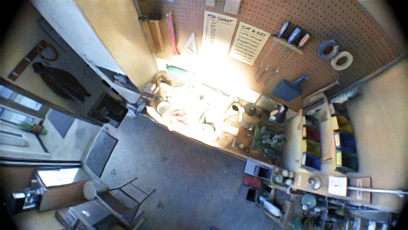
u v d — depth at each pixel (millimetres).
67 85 806
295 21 336
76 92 967
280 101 885
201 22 540
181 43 740
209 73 955
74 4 213
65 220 483
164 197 1399
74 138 1495
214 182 1566
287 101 784
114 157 1518
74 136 1509
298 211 768
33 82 457
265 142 857
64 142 1416
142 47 816
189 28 601
